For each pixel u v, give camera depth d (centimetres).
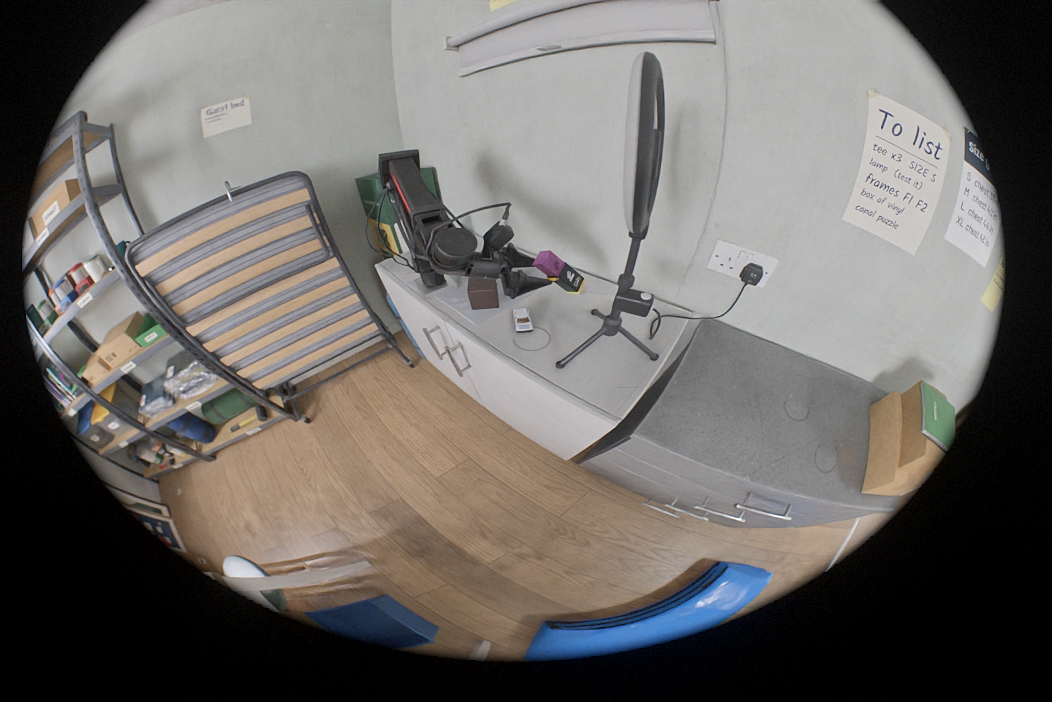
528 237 85.0
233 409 64.3
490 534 45.5
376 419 95.5
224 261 49.4
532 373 44.4
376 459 75.0
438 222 46.2
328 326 86.5
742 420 27.0
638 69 13.5
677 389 36.8
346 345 96.7
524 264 54.2
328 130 79.6
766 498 14.0
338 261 80.8
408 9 52.3
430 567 26.9
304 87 60.6
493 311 60.8
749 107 25.7
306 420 84.2
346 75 69.3
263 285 61.0
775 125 24.2
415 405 105.4
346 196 101.0
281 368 74.6
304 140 74.6
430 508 55.6
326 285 80.5
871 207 16.3
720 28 16.0
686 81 30.3
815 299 31.2
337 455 72.7
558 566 29.1
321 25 44.0
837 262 25.5
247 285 58.7
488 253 46.3
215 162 50.4
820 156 20.8
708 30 18.5
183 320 40.5
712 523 32.0
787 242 33.0
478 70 55.7
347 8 43.9
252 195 51.1
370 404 103.3
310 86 62.1
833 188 21.5
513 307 61.9
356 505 50.2
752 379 34.1
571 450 57.4
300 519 33.4
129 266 21.3
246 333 61.1
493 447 85.7
